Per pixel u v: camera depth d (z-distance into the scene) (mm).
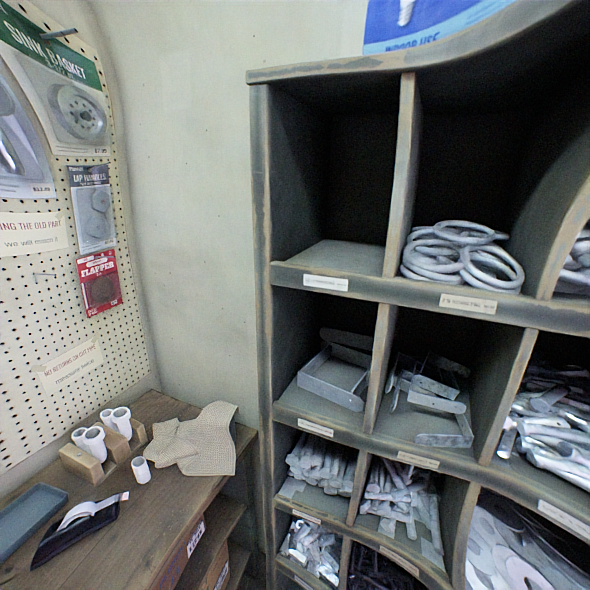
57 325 823
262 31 665
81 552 697
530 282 387
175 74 790
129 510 753
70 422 894
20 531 754
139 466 803
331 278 464
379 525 654
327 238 755
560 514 437
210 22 707
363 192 685
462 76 355
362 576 760
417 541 627
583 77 424
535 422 486
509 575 580
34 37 717
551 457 455
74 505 775
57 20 778
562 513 436
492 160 559
